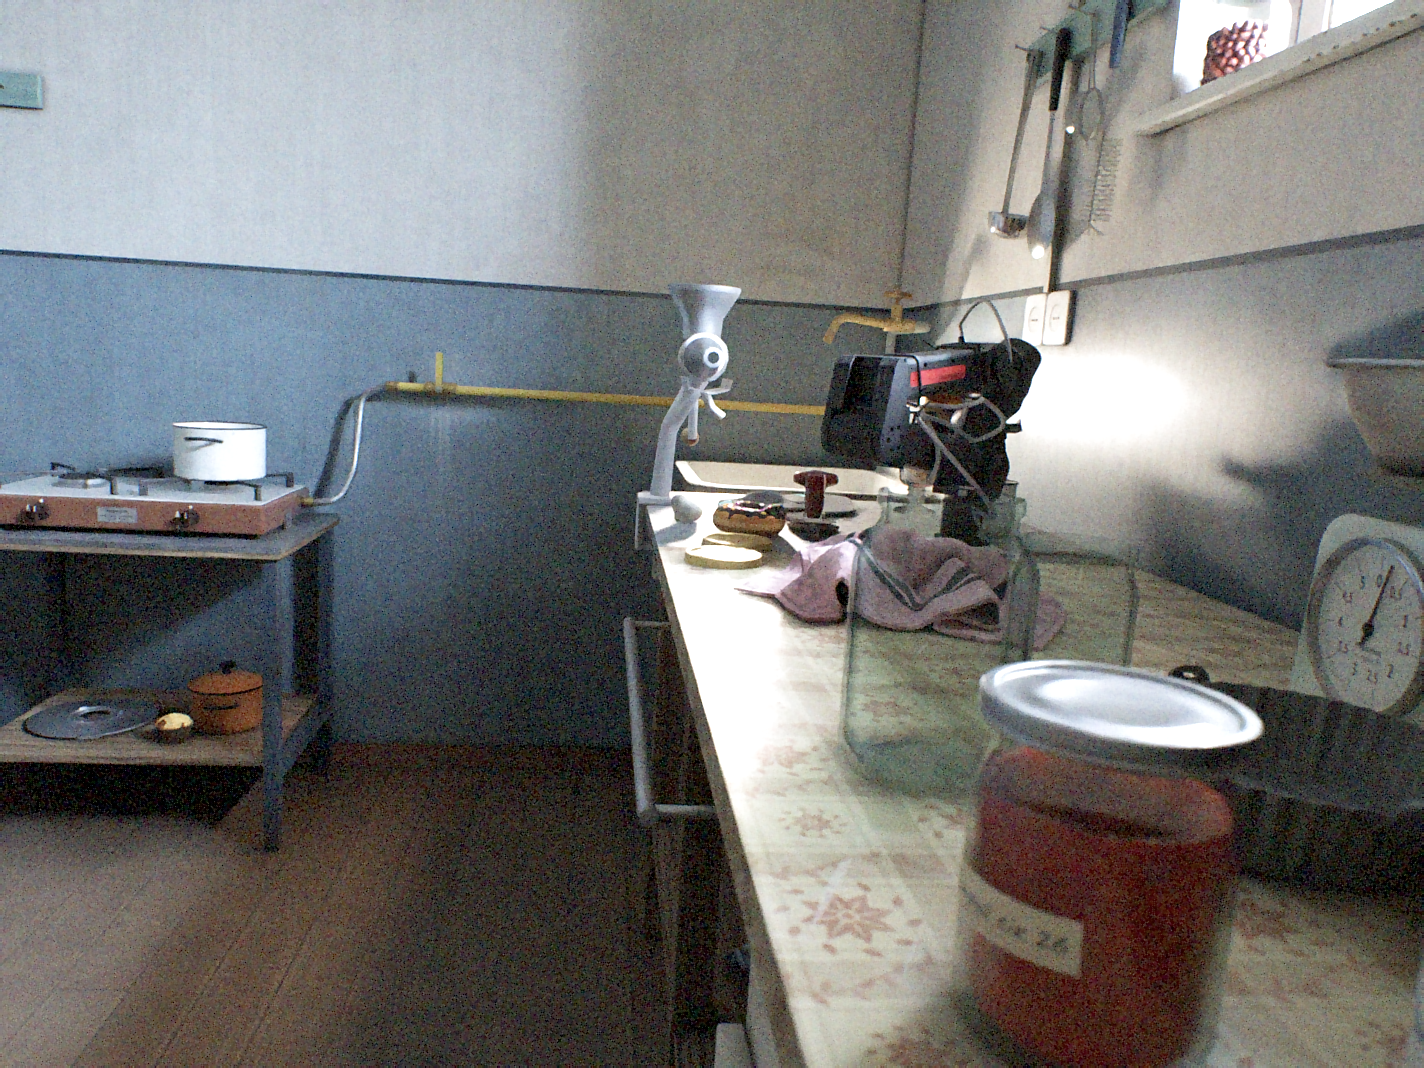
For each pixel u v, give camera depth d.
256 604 2.534
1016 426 1.500
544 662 2.626
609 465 2.562
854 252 2.534
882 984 0.391
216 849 2.141
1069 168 1.642
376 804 2.395
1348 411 1.005
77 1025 1.577
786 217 2.505
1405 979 0.416
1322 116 1.061
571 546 2.585
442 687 2.612
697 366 1.522
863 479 2.450
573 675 2.639
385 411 2.490
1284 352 1.104
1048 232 1.627
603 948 1.867
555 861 2.177
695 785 1.234
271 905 1.942
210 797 2.379
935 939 0.424
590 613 2.617
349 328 2.451
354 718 2.603
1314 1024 0.382
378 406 2.486
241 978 1.716
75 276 2.376
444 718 2.625
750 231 2.503
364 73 2.364
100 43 2.303
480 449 2.525
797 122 2.472
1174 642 0.952
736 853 0.517
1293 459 1.082
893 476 2.348
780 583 1.081
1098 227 1.536
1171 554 1.303
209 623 2.531
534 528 2.569
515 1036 1.613
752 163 2.478
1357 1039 0.375
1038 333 1.711
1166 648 0.928
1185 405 1.287
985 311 1.979
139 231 2.373
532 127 2.417
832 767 0.602
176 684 2.547
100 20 2.296
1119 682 0.376
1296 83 1.103
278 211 2.394
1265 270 1.142
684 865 1.249
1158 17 1.391
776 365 2.561
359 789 2.470
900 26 2.459
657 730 1.841
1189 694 0.368
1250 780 0.616
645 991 1.747
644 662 2.651
